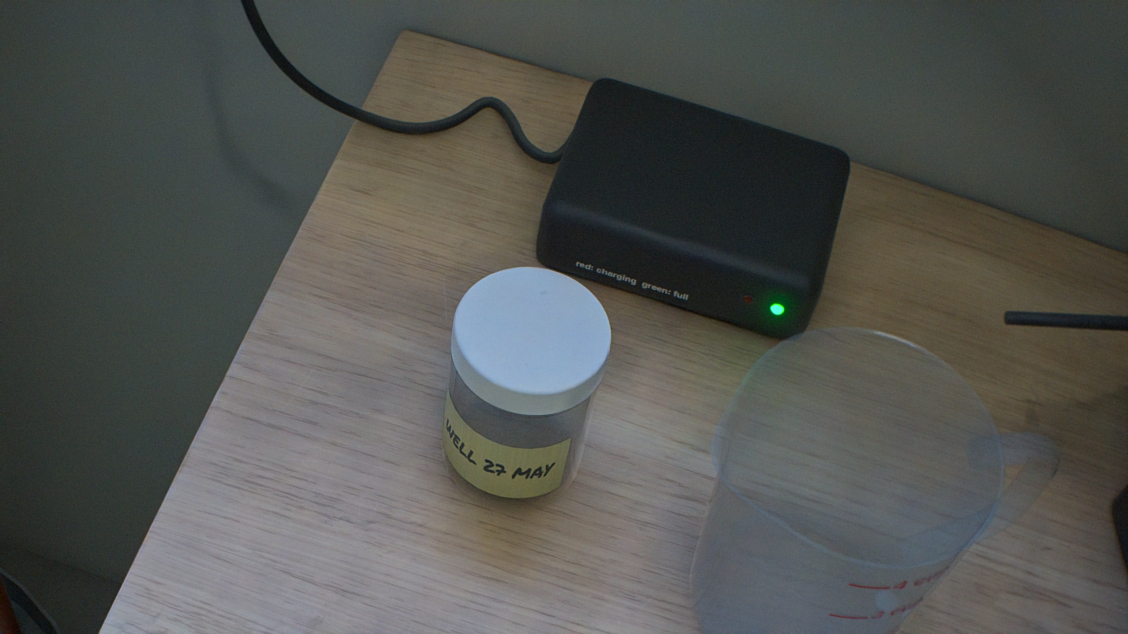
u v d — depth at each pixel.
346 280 0.830
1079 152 0.834
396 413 0.790
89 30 1.022
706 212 0.801
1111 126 0.811
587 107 0.837
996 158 0.859
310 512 0.759
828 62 0.847
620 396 0.802
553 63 0.918
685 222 0.797
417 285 0.830
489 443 0.718
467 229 0.851
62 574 1.729
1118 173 0.835
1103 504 0.786
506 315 0.697
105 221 1.193
